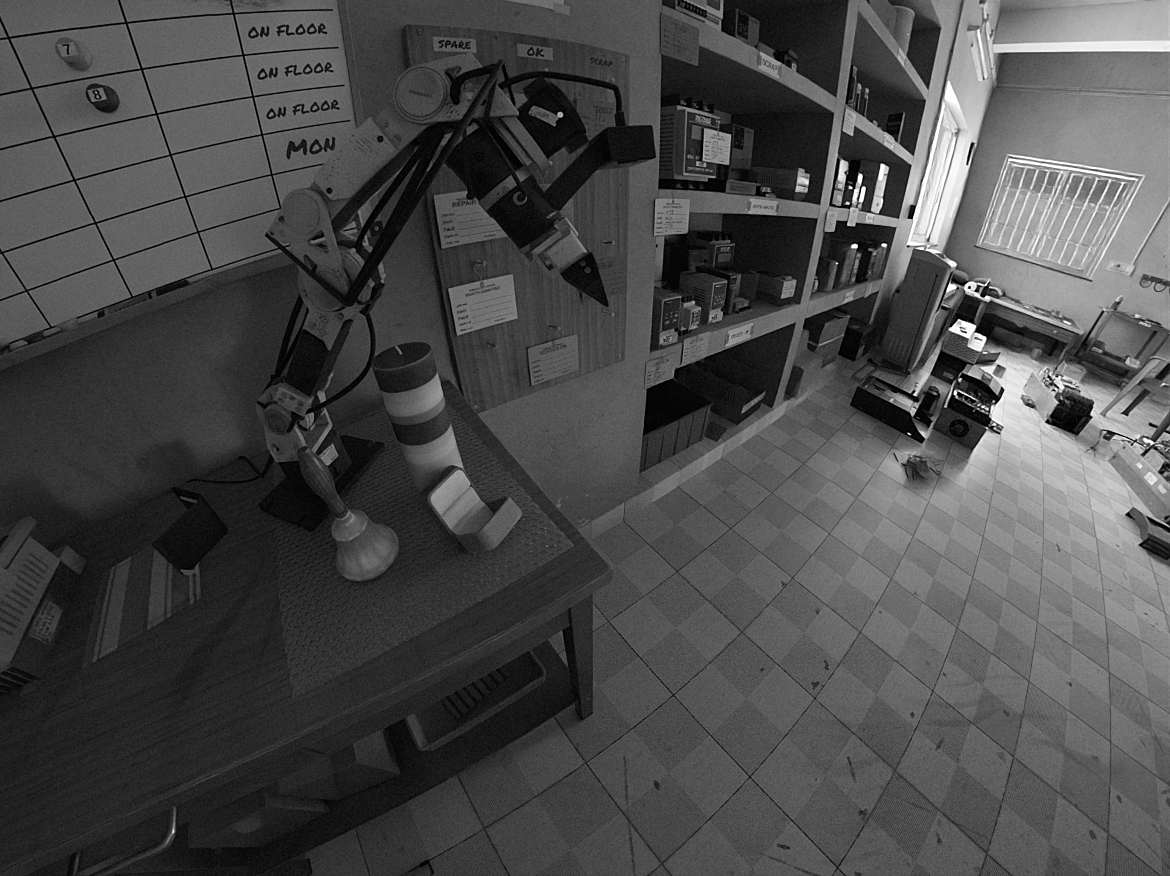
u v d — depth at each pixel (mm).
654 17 541
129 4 183
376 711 273
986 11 1397
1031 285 2910
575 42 507
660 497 1528
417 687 290
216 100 288
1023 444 1656
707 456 1606
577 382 954
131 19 192
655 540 1354
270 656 282
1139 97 1450
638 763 761
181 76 251
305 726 236
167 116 264
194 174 315
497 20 425
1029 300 2984
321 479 308
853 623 1002
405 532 422
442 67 210
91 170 238
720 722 827
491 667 405
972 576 1046
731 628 1053
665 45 586
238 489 475
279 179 386
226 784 230
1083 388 2291
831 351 2192
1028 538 1126
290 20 284
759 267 1599
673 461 1554
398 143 248
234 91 295
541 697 740
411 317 631
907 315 2193
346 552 353
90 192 247
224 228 371
